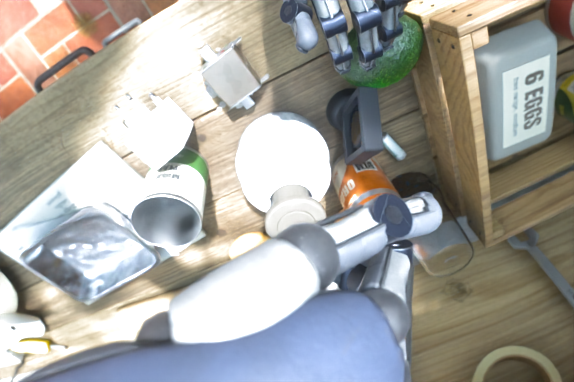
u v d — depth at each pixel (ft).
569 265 1.349
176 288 1.873
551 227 1.519
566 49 1.231
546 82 1.054
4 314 1.665
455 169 1.285
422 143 1.461
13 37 3.331
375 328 0.259
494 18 0.750
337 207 1.636
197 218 1.257
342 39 0.722
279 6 1.064
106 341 2.148
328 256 0.305
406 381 0.296
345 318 0.255
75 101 1.166
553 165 1.375
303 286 0.270
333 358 0.230
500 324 1.326
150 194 1.062
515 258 1.502
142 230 1.160
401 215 0.364
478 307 1.424
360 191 1.192
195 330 0.225
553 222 1.531
